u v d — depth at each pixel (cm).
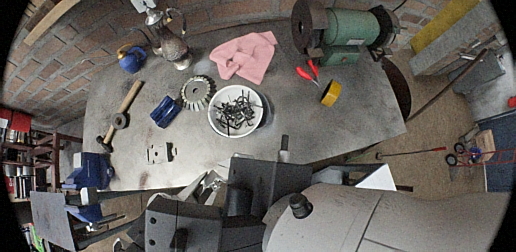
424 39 147.2
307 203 7.0
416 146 137.9
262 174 12.4
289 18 63.9
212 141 50.2
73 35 33.6
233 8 53.8
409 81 158.5
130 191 104.7
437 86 160.1
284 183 11.7
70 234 39.0
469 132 136.6
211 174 29.0
